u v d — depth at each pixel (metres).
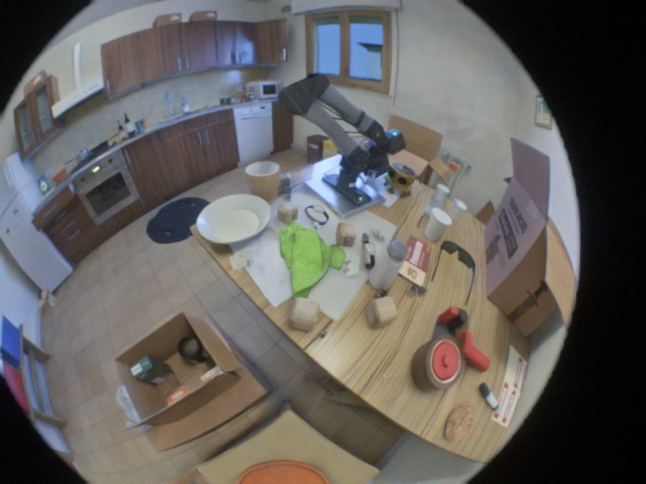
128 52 0.732
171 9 0.670
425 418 0.157
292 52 1.744
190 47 1.148
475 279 0.335
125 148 1.277
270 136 2.454
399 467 0.258
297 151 2.887
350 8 0.777
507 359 0.141
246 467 0.262
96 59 0.582
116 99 1.162
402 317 0.310
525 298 0.154
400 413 0.182
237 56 1.566
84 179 1.059
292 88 0.325
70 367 0.618
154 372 0.404
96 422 0.401
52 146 0.786
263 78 2.290
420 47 0.706
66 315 0.932
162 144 1.548
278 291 0.372
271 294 0.368
